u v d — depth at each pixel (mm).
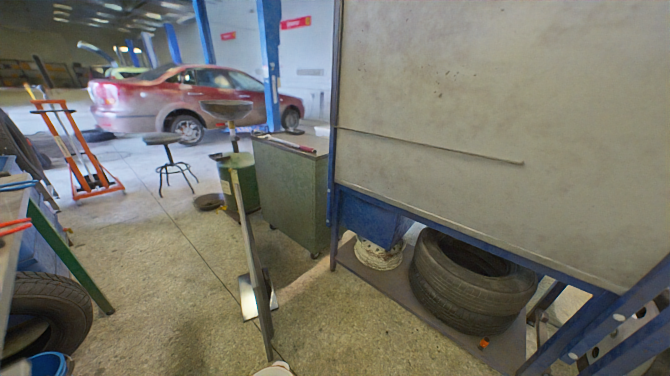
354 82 901
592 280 620
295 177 1366
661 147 468
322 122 7807
